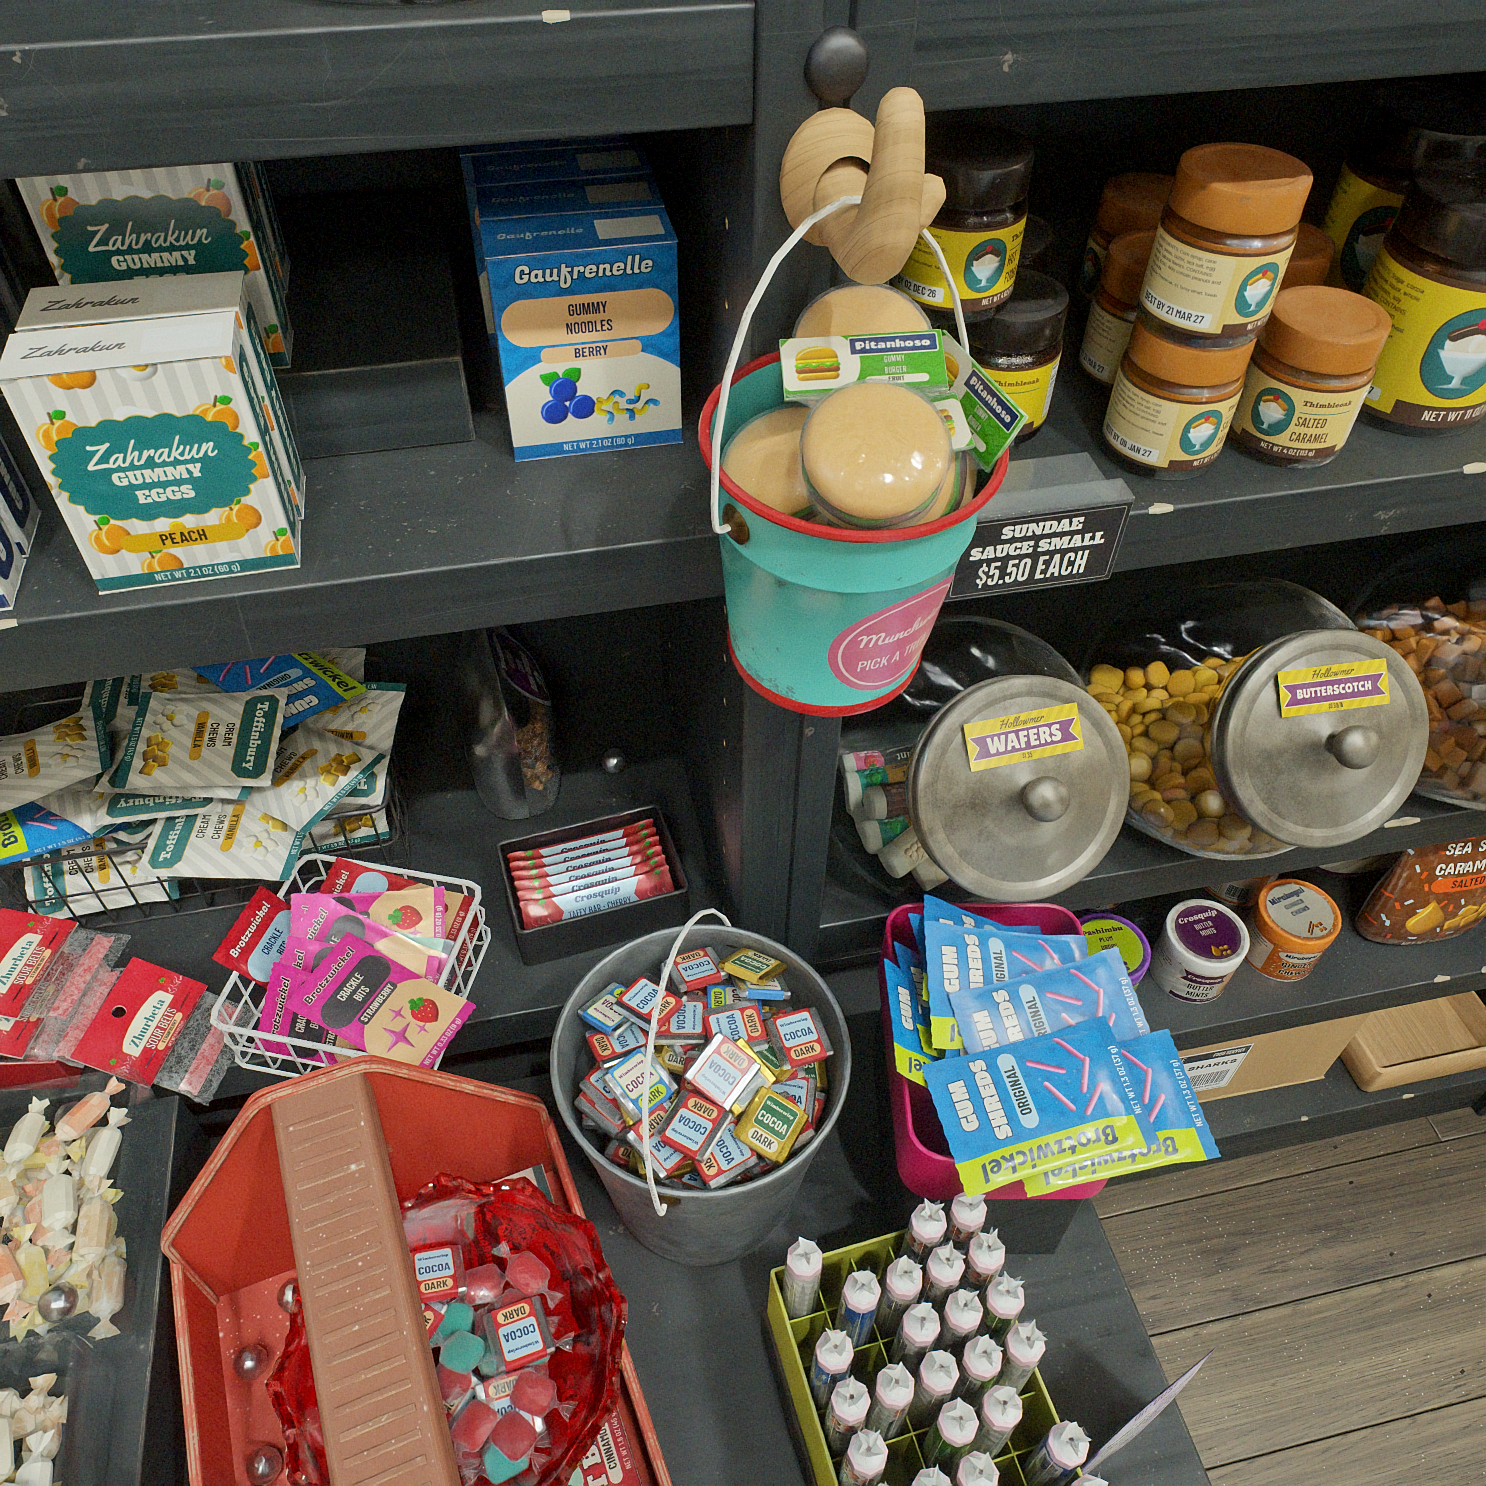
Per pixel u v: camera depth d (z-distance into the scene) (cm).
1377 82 80.8
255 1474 68.9
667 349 58.3
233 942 79.9
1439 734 87.6
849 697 52.8
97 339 47.9
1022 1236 77.3
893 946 80.5
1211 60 45.8
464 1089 70.1
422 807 96.2
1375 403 66.6
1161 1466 71.5
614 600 58.7
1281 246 55.8
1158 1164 65.8
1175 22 44.5
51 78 38.2
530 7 40.3
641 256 54.7
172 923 88.5
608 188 58.1
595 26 40.5
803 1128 68.5
